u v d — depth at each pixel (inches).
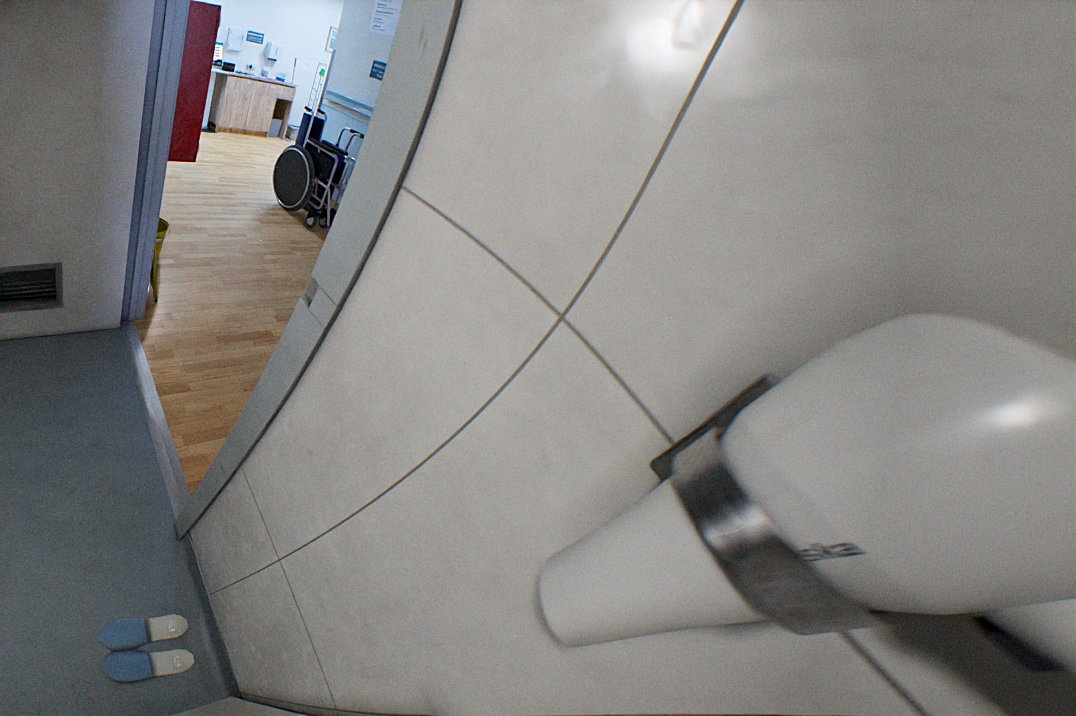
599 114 4.54
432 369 11.64
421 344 12.18
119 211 55.78
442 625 8.77
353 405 16.01
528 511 6.86
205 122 204.21
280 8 173.76
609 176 4.68
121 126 47.29
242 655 25.35
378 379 14.47
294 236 110.61
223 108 195.71
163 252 95.00
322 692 14.47
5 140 44.51
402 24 10.12
